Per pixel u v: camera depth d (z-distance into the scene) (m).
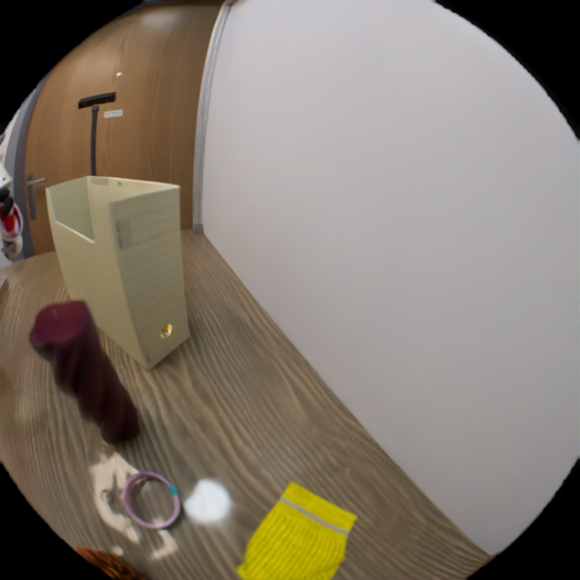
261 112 0.376
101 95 0.383
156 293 0.304
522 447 0.127
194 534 0.168
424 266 0.207
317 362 0.390
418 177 0.189
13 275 0.426
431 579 0.103
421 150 0.178
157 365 0.348
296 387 0.366
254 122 0.403
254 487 0.230
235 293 0.552
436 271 0.198
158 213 0.257
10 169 0.395
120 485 0.187
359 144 0.233
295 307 0.413
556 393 0.104
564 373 0.099
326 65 0.228
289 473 0.252
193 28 0.584
